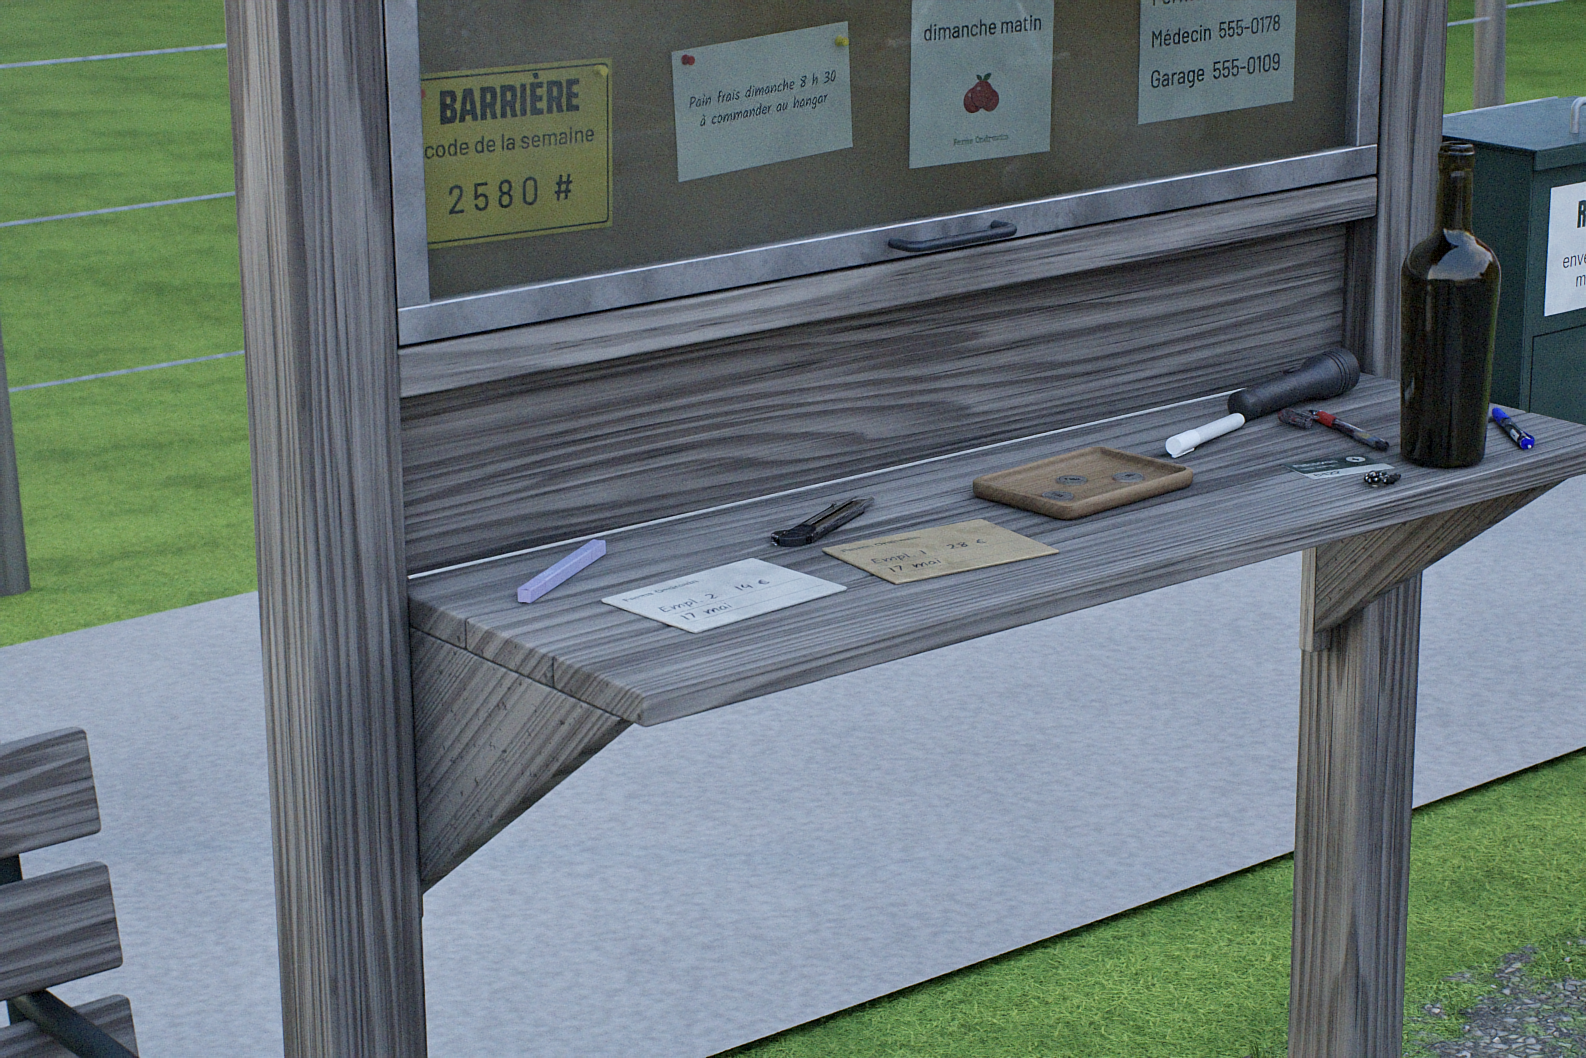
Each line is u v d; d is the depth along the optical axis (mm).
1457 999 4086
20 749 2559
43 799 2571
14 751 2556
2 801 2550
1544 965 4182
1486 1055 3935
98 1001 2611
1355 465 3037
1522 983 4130
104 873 2603
